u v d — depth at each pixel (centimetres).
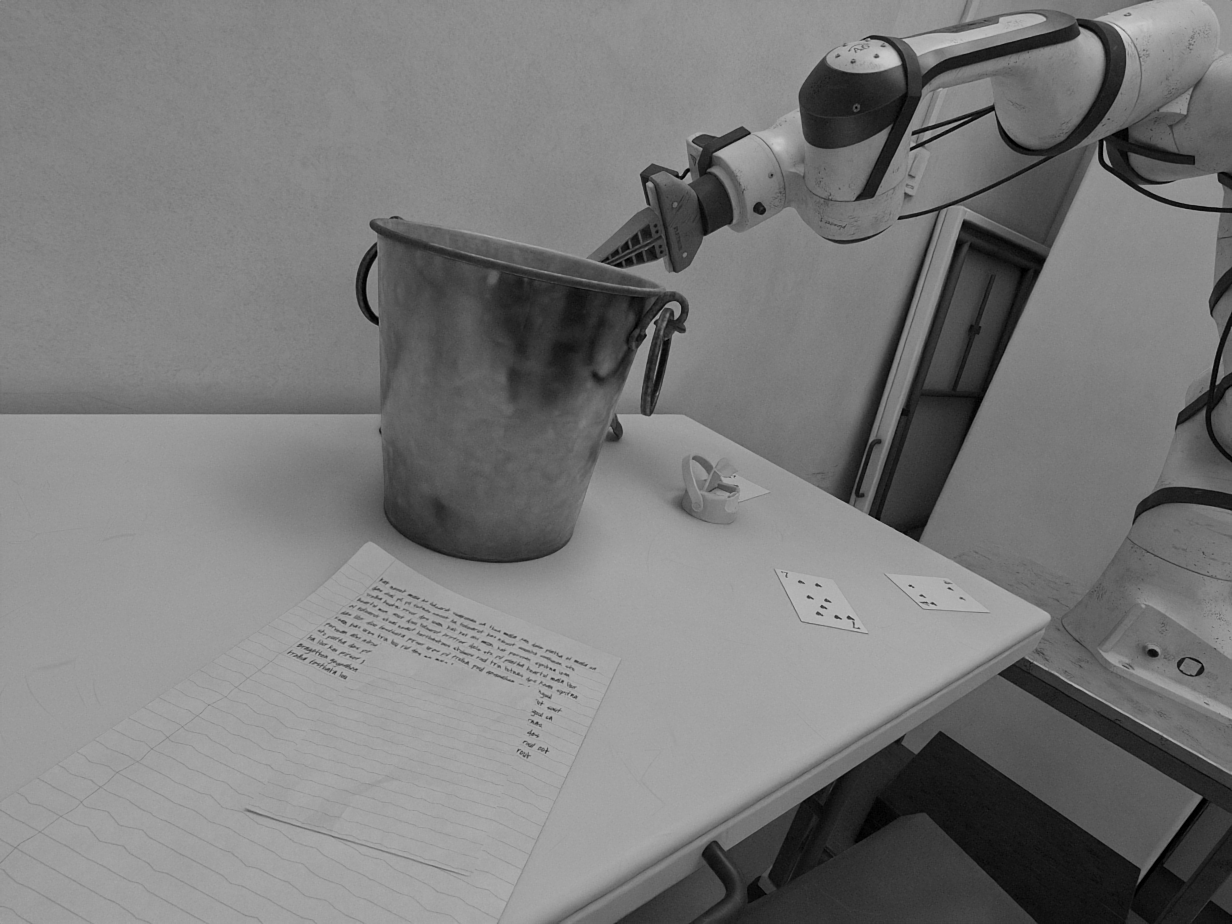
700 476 83.2
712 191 65.9
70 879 24.5
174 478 53.1
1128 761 115.0
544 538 53.8
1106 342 114.9
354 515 54.3
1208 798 64.0
